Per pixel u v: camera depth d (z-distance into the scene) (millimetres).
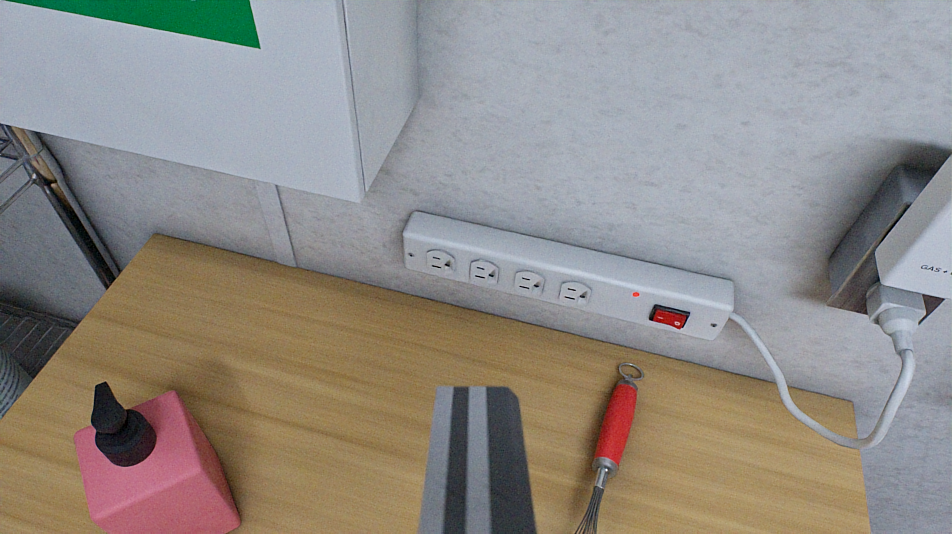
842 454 624
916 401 638
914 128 433
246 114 408
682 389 665
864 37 399
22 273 970
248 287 732
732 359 667
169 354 671
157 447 468
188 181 691
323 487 586
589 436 627
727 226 538
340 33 346
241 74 384
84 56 408
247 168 446
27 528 554
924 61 400
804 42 411
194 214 734
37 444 603
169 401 498
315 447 610
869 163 461
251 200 686
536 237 607
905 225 416
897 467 730
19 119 475
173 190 711
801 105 442
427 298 733
